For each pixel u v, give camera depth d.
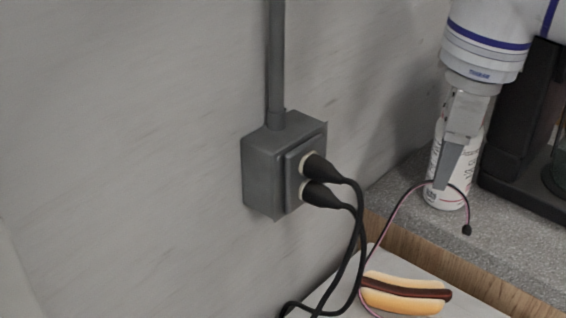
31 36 0.410
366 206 1.060
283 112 0.691
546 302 0.945
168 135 0.591
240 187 0.742
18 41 0.404
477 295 1.029
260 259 0.874
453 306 0.965
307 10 0.667
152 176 0.602
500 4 0.570
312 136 0.716
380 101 0.931
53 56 0.436
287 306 0.950
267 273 0.912
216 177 0.692
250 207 0.759
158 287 0.705
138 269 0.657
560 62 0.850
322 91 0.783
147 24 0.495
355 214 0.721
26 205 0.487
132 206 0.600
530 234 0.998
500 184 1.032
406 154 1.125
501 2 0.568
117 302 0.654
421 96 1.048
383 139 1.010
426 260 1.052
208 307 0.820
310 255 1.004
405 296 0.924
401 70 0.935
